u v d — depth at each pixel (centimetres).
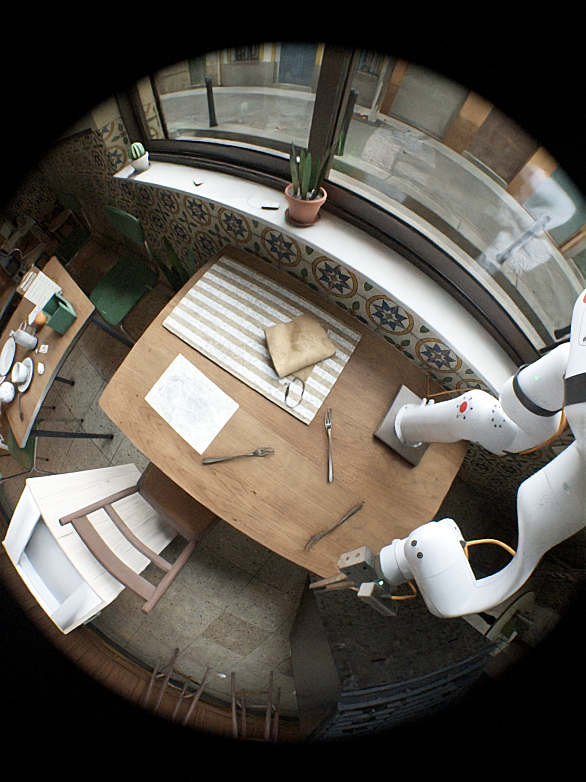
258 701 85.9
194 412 59.3
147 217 85.5
